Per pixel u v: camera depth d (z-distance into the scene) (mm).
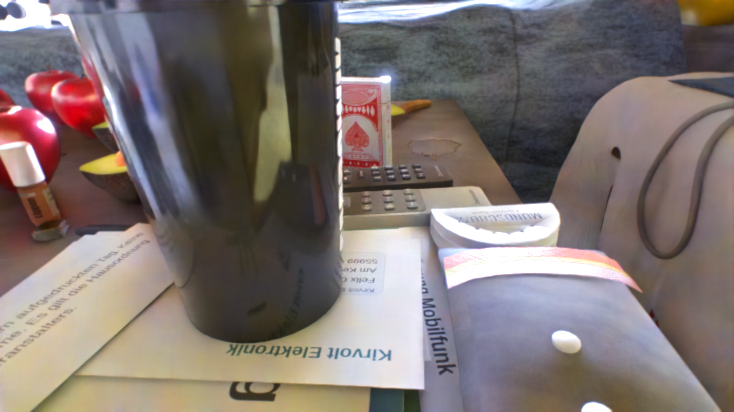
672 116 453
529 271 183
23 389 166
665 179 463
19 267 296
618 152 574
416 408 157
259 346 182
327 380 163
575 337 145
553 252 201
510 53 767
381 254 242
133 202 368
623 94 550
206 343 185
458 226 248
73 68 818
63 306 211
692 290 415
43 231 324
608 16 772
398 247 248
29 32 879
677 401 127
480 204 305
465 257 205
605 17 773
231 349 181
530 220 251
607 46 765
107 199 395
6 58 819
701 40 811
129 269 238
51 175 431
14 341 190
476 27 789
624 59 756
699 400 130
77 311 207
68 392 169
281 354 177
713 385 406
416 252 242
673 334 445
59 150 427
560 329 150
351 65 778
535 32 779
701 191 403
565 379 133
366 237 263
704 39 811
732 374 385
